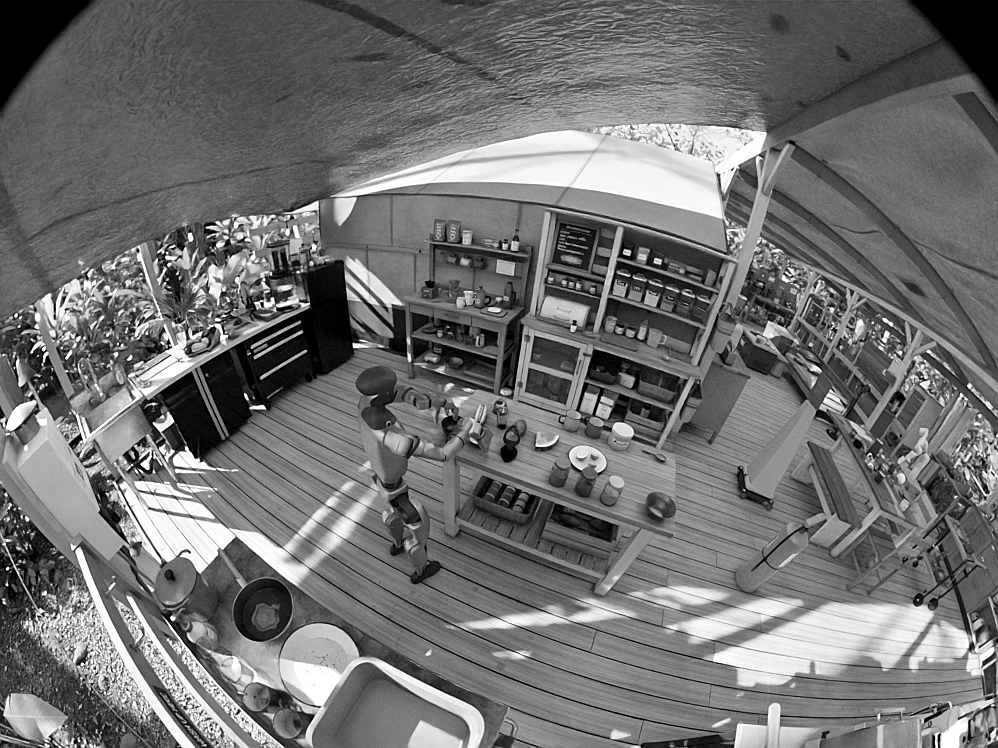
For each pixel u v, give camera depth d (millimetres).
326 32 444
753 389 4346
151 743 698
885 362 2846
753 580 1789
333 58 602
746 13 300
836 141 859
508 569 1956
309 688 668
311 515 2057
